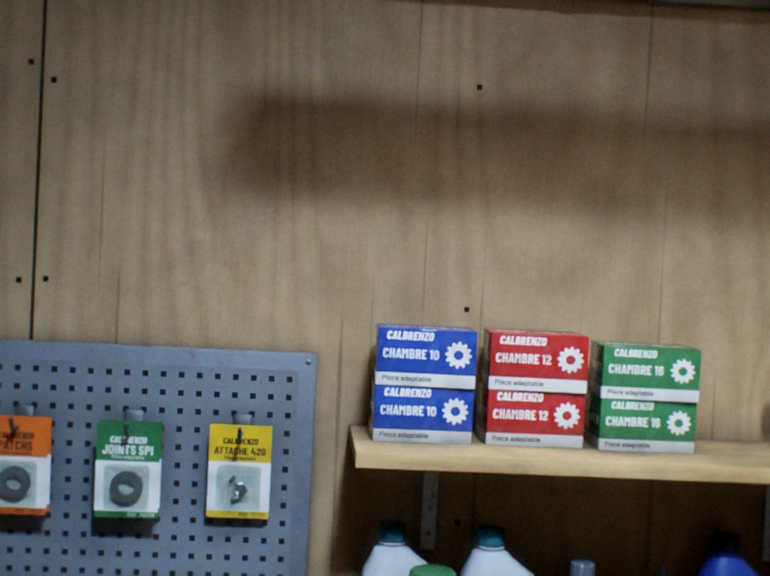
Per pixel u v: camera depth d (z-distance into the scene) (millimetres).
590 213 1757
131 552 1717
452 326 1698
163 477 1716
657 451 1637
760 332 1778
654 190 1761
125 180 1715
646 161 1759
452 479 1758
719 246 1770
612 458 1572
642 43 1752
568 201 1754
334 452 1747
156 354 1710
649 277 1765
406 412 1614
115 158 1714
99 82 1708
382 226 1739
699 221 1767
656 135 1758
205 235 1725
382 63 1731
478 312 1752
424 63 1735
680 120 1760
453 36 1736
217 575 1726
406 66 1733
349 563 1754
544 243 1754
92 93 1708
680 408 1638
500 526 1697
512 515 1765
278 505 1727
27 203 1708
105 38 1707
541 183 1751
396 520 1756
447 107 1739
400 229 1741
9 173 1706
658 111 1757
